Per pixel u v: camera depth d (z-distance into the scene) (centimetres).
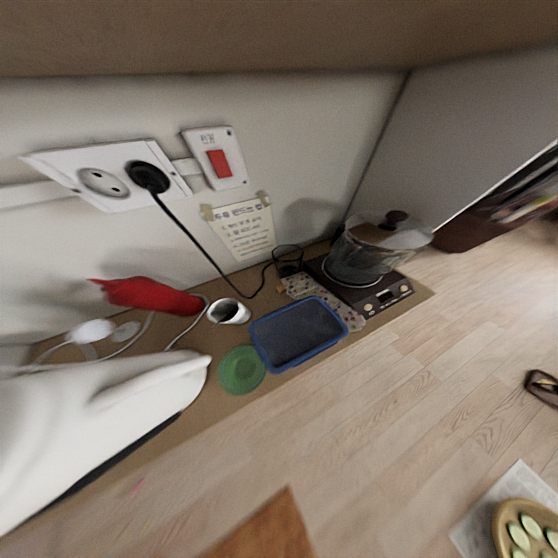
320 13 6.3
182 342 34.9
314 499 61.1
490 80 17.5
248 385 27.8
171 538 57.2
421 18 7.5
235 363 30.9
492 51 15.8
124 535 58.2
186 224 27.3
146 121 15.6
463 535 54.4
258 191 27.9
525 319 103.1
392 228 22.6
